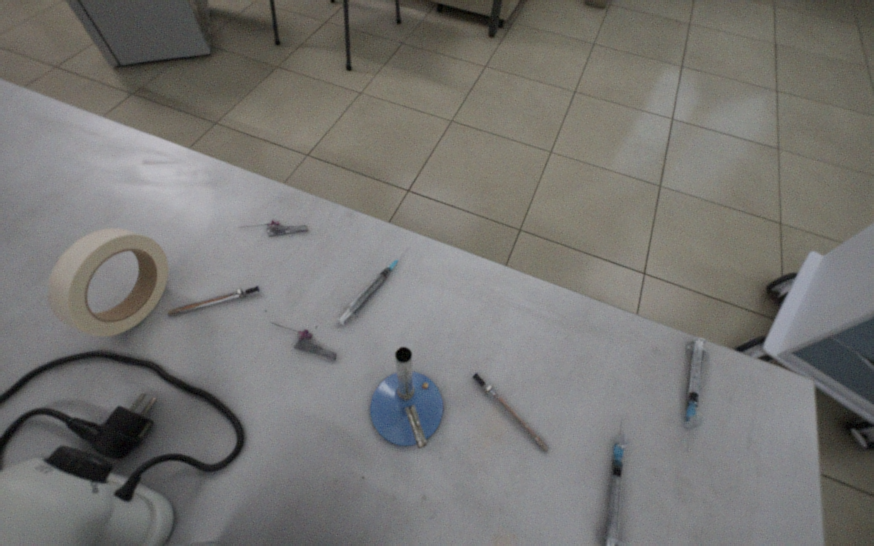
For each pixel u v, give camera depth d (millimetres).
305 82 1929
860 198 1662
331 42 2107
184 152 613
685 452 418
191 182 583
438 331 477
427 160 1692
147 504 358
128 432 383
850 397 1078
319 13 2248
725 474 408
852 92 2037
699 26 2313
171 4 1785
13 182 572
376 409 421
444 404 434
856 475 1119
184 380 438
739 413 440
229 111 1805
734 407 443
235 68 1966
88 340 457
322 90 1902
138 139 624
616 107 1911
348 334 472
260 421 419
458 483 396
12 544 251
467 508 385
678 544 376
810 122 1903
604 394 446
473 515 383
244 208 562
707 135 1830
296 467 398
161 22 1829
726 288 1417
